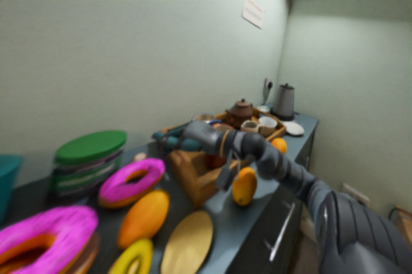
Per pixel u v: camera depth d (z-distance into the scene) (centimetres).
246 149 29.0
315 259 80.0
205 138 29.7
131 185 27.3
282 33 121.5
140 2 39.1
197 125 31.7
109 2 34.2
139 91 41.5
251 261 30.9
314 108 101.7
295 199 68.3
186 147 27.9
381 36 85.6
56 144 30.3
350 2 98.9
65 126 31.0
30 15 26.1
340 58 97.0
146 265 18.5
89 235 17.7
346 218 14.4
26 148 27.4
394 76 79.3
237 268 25.9
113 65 36.2
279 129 66.6
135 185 27.4
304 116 95.6
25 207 23.6
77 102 32.0
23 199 24.5
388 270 10.9
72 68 30.8
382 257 11.7
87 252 17.9
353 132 86.2
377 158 78.1
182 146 27.8
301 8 120.9
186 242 22.4
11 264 15.5
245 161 40.0
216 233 24.8
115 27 35.6
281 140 48.7
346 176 84.8
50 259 14.8
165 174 34.2
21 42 25.7
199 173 35.3
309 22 114.6
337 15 102.6
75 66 31.1
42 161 29.1
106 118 36.3
